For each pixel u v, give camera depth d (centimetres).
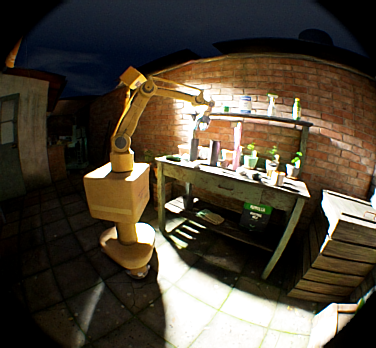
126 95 90.1
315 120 91.9
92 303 60.1
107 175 76.6
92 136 367.7
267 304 69.2
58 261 82.8
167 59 375.7
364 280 28.4
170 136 190.9
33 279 50.4
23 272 48.8
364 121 58.0
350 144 74.2
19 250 66.1
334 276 47.4
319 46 108.4
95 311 54.8
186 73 155.5
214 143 112.1
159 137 203.2
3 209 102.1
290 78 94.7
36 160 189.6
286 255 116.9
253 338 44.3
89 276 82.1
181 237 149.8
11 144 125.0
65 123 509.5
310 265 61.8
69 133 541.4
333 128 82.4
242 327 54.7
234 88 129.7
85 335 33.3
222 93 138.1
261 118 114.2
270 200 85.7
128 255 88.2
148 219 176.6
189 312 69.4
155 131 205.9
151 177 191.9
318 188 101.3
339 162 84.4
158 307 71.3
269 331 46.4
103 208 76.8
